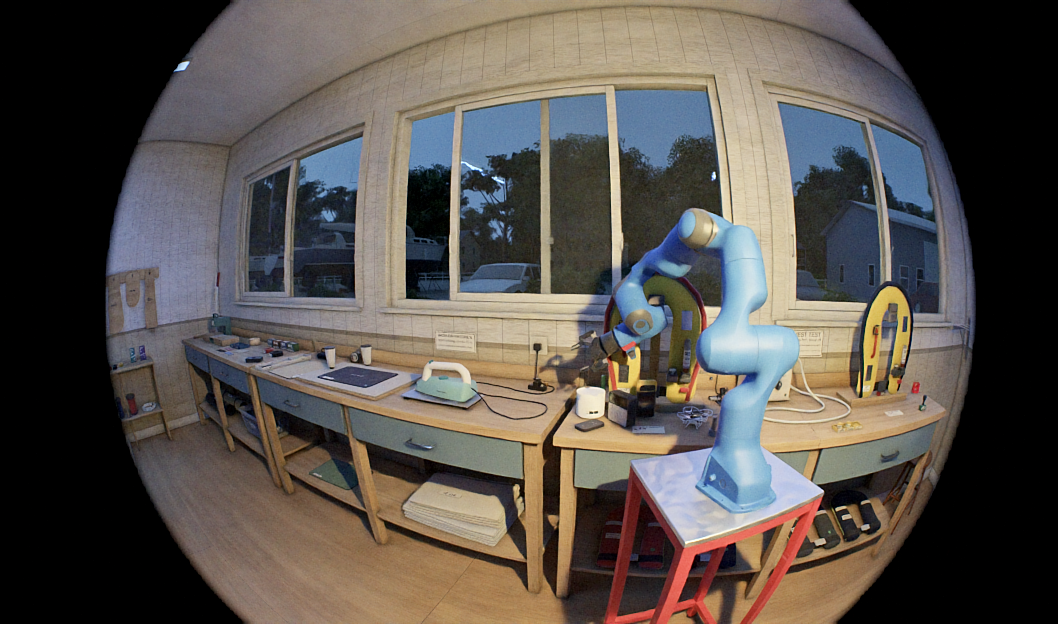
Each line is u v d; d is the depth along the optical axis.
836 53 1.147
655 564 1.205
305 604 0.928
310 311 2.320
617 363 1.432
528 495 1.278
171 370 2.139
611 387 1.449
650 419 1.304
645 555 1.269
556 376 1.811
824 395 1.282
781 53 1.299
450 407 1.446
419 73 1.917
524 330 1.858
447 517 1.529
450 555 1.584
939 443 1.012
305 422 2.481
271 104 2.173
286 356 2.109
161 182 1.792
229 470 1.839
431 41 1.877
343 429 1.510
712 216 0.863
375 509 1.575
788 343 0.686
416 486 1.903
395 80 1.972
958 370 0.957
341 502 1.909
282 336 2.441
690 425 1.218
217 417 2.242
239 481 1.758
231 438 2.151
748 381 0.758
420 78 1.917
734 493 0.667
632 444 1.121
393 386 1.614
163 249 2.017
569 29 1.634
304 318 2.349
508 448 1.261
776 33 1.278
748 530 0.591
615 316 1.419
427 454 1.370
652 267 1.124
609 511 1.702
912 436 0.766
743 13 1.311
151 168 1.546
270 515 1.534
